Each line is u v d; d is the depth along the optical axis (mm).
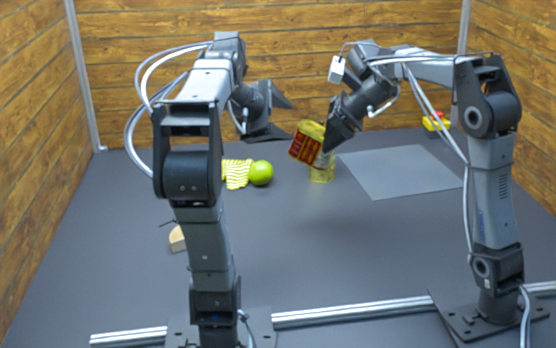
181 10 1561
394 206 1368
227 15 1588
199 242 763
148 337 940
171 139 1722
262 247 1212
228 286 818
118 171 1569
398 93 1102
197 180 661
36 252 1149
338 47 1681
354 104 1121
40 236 1179
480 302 949
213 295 833
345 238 1240
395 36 1694
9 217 1027
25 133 1138
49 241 1232
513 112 849
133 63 1603
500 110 837
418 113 1820
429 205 1370
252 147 1711
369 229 1273
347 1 1625
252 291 1074
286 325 977
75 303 1048
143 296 1065
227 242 791
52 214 1265
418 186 1457
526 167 1421
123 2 1528
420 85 1778
